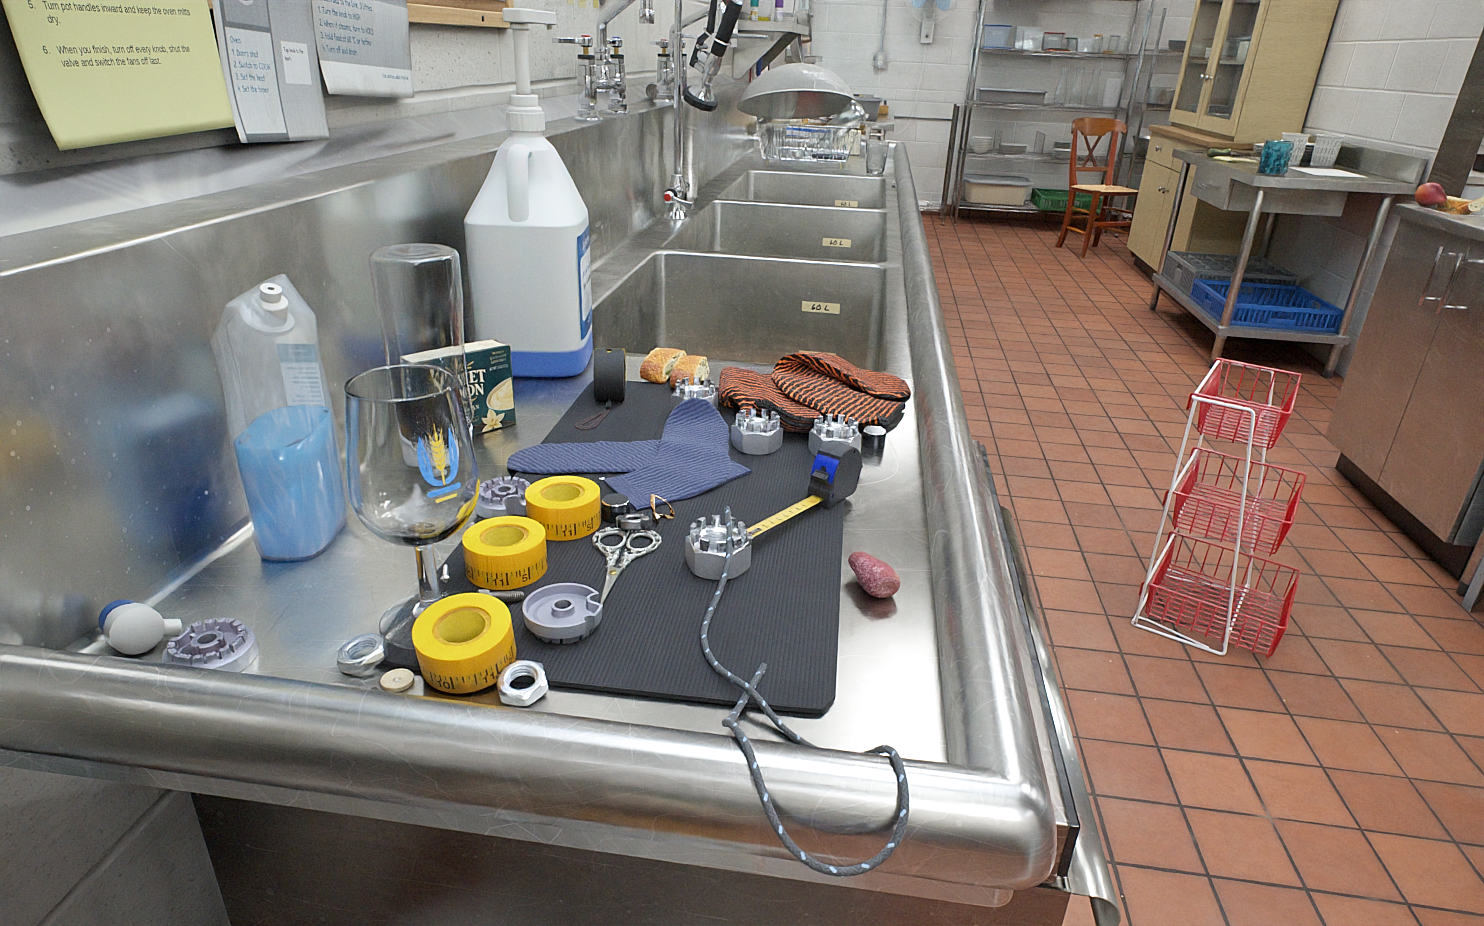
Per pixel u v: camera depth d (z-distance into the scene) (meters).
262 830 0.648
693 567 0.701
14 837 0.713
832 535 0.770
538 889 0.633
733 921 0.619
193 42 0.795
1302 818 1.696
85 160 0.716
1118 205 7.549
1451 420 2.492
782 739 0.548
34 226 0.628
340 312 0.863
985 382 3.874
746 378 1.041
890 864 0.454
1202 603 2.300
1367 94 4.163
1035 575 2.453
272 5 0.893
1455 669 2.140
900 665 0.618
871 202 3.006
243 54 0.861
